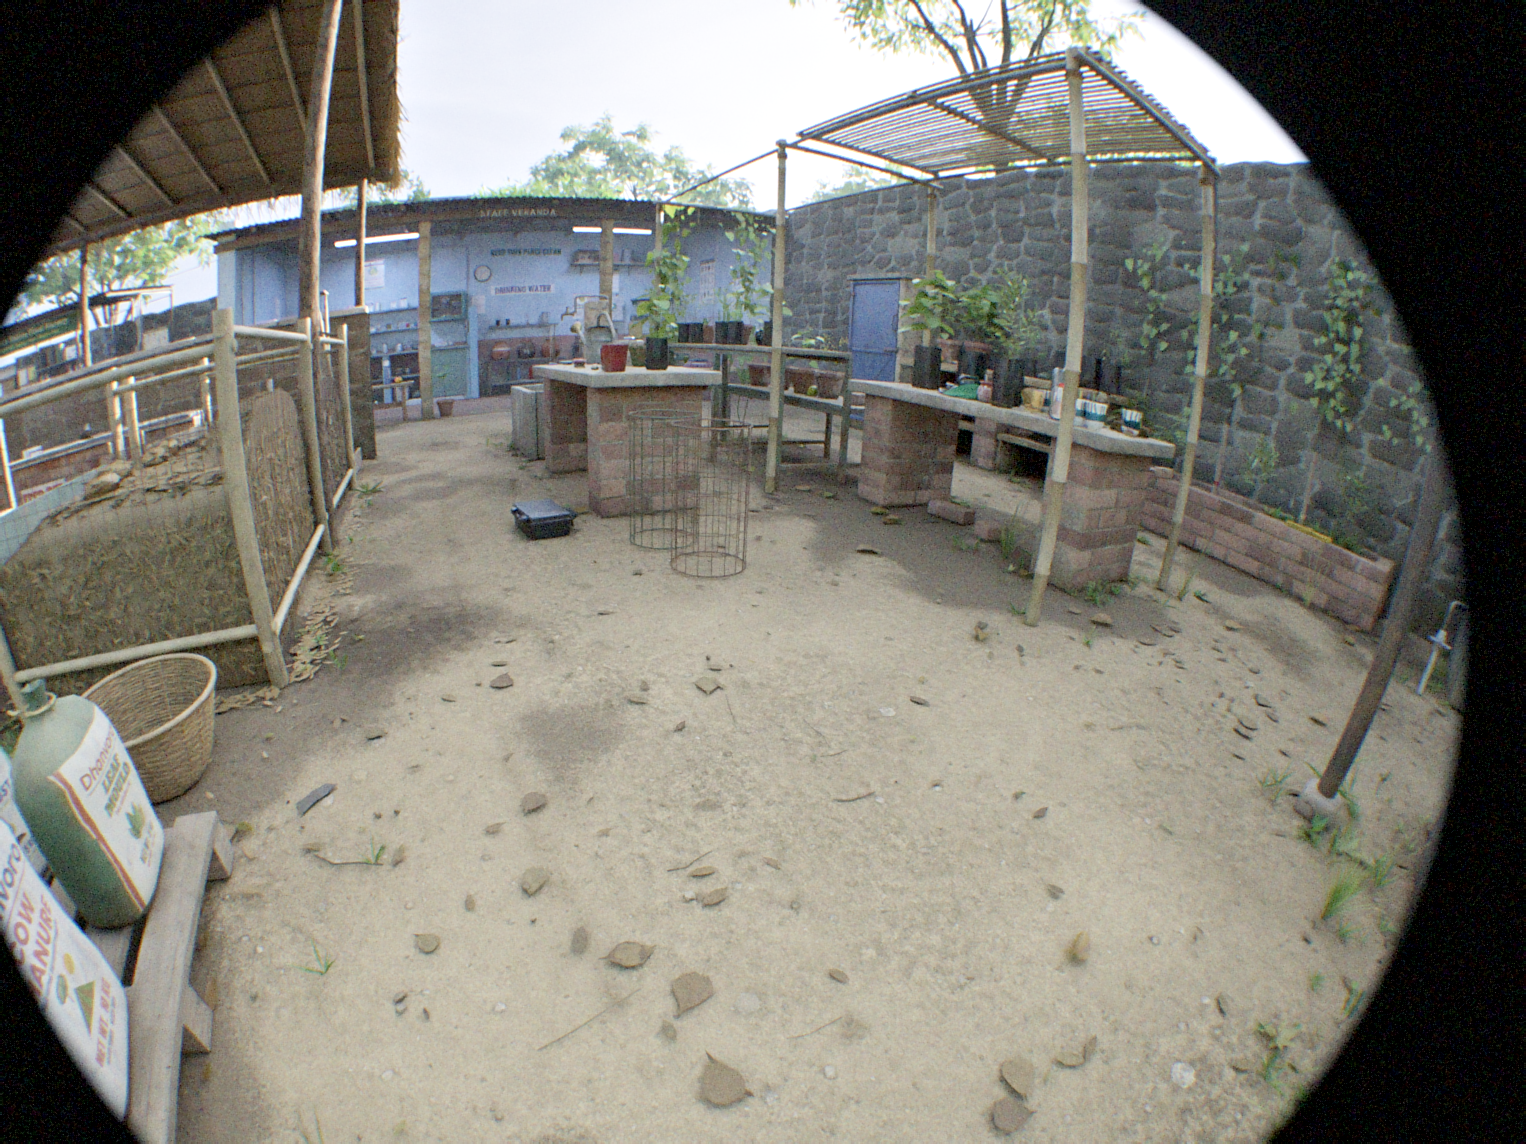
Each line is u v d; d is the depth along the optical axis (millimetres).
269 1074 546
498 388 9533
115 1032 399
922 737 1337
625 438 2676
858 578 2207
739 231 4204
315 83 1517
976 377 2511
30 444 2847
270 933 762
